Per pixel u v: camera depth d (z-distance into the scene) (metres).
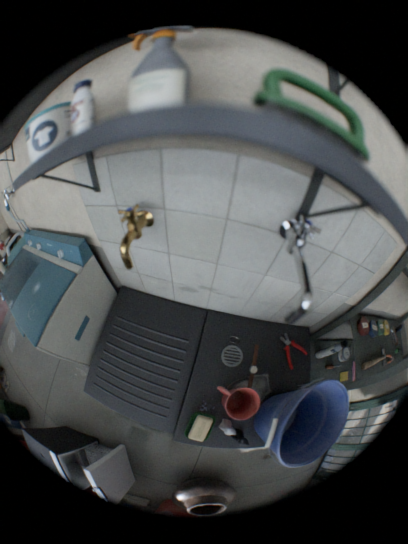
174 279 0.554
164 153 0.234
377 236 0.182
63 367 0.802
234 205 0.290
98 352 0.537
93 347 0.579
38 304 0.340
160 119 0.062
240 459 0.449
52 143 0.109
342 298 0.388
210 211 0.316
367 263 0.249
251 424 0.344
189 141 0.211
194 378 0.478
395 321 0.313
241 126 0.058
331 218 0.228
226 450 0.529
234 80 0.095
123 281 0.686
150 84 0.070
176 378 0.509
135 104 0.094
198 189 0.283
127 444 0.503
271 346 0.558
